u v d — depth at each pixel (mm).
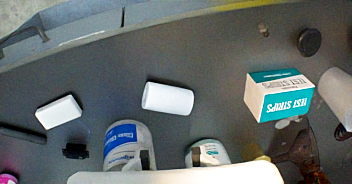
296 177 687
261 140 543
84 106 417
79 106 408
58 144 455
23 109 398
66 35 457
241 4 381
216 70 420
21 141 437
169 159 524
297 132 556
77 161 488
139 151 266
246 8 366
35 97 390
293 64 440
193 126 482
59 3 1115
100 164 502
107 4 1068
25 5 1075
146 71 400
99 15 529
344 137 620
